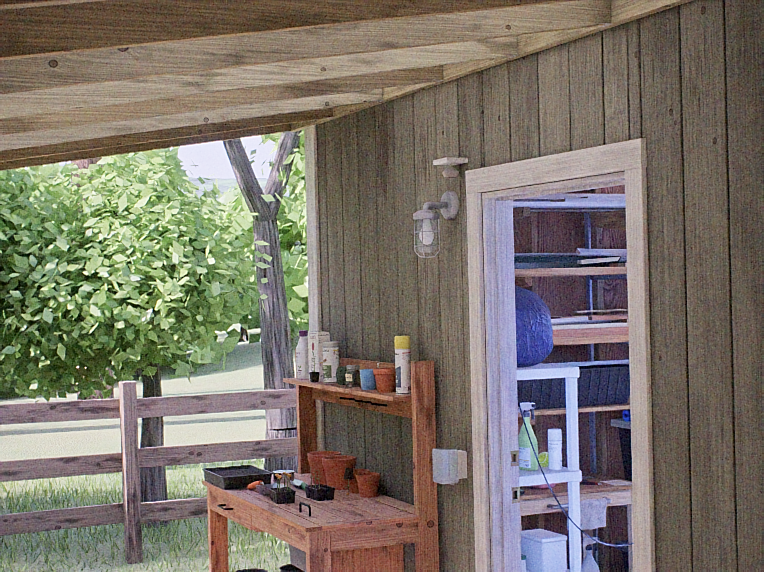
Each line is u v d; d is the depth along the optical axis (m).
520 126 4.731
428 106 5.412
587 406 6.581
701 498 3.830
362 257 6.081
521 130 4.726
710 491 3.792
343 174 6.267
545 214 7.189
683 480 3.906
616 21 4.096
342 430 6.358
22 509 10.878
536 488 6.565
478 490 5.049
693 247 3.836
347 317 6.265
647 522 4.043
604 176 4.249
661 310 3.986
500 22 3.958
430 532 5.355
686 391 3.883
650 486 4.035
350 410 6.259
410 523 5.320
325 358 6.132
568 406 5.531
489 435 5.001
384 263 5.855
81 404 8.860
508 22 3.969
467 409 5.161
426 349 5.485
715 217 3.741
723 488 3.738
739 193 3.643
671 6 3.879
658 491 4.022
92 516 8.886
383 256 5.864
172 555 9.121
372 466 6.034
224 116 5.437
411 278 5.602
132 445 8.909
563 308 7.232
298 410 6.584
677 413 3.925
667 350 3.963
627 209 4.100
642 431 4.056
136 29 2.918
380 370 5.536
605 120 4.236
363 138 6.037
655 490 4.036
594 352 7.258
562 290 7.230
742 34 3.616
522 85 4.711
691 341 3.855
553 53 4.515
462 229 5.162
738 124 3.640
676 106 3.894
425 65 4.508
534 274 6.379
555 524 7.203
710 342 3.775
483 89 4.978
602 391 6.606
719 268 3.730
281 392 9.435
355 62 4.403
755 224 3.586
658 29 3.965
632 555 6.604
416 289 5.559
